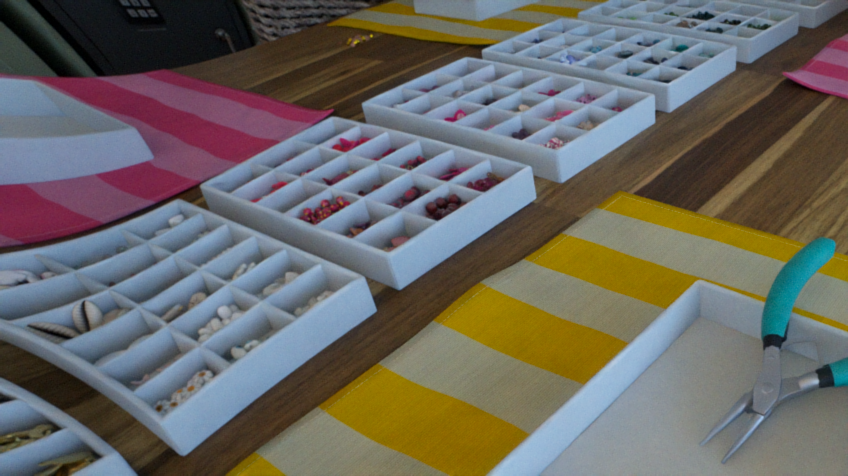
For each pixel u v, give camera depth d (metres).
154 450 0.293
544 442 0.273
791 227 0.432
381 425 0.304
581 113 0.519
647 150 0.513
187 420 0.286
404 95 0.563
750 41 0.642
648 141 0.525
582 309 0.365
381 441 0.297
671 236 0.421
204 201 0.470
